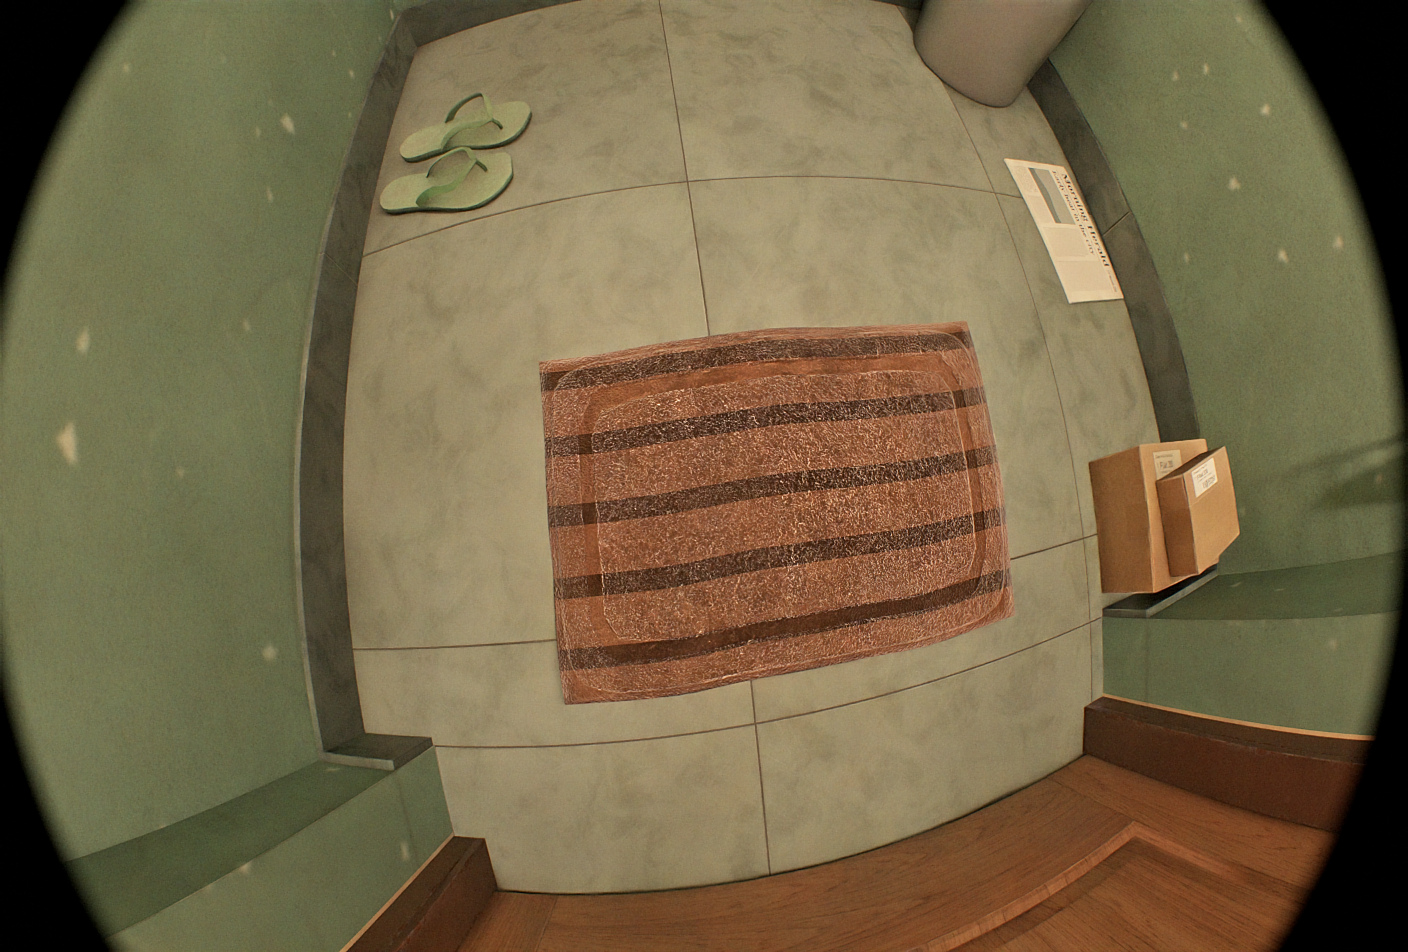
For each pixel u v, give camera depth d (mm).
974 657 565
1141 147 494
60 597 116
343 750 448
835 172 657
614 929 433
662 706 552
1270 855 120
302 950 196
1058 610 575
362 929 281
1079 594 578
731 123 666
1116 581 544
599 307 616
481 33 703
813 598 563
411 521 573
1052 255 648
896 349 605
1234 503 420
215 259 314
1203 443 495
